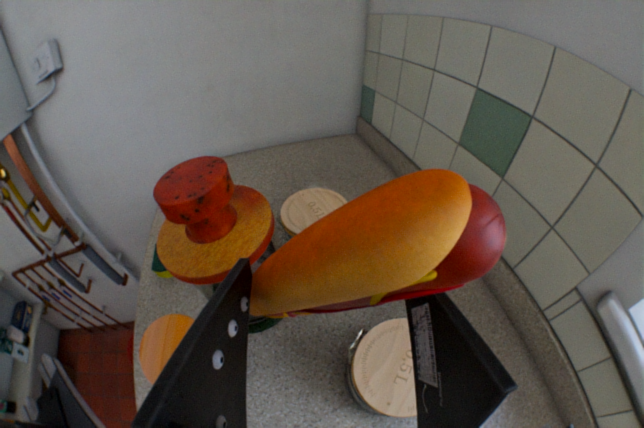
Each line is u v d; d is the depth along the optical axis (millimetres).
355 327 298
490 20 192
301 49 471
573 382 149
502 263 297
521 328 263
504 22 175
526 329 253
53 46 157
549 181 203
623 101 77
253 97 523
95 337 903
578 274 175
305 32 441
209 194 161
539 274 237
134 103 401
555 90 155
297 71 511
